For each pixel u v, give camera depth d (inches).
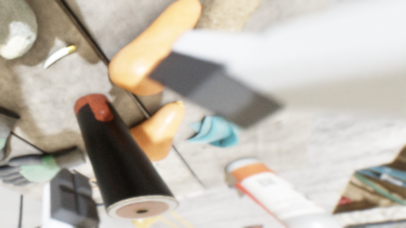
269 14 7.05
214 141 11.74
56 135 12.41
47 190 2.61
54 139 12.72
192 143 12.97
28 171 13.81
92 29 7.47
